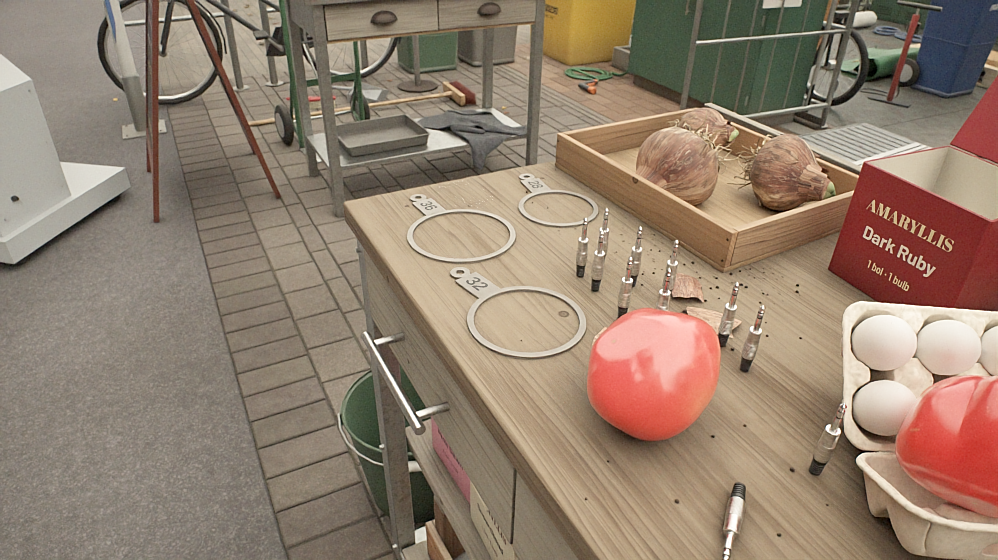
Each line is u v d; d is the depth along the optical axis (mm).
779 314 638
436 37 4335
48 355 1870
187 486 1491
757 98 3486
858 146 3416
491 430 532
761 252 720
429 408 645
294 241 2465
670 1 3777
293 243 2460
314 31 2230
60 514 1410
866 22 6200
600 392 462
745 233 686
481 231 770
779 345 597
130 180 2910
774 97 3546
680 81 3873
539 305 644
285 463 1559
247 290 2183
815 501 448
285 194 2806
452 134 2889
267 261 2349
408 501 1124
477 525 899
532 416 515
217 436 1625
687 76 3049
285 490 1492
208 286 2195
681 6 3710
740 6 3339
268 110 3746
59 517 1403
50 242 2428
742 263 711
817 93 4062
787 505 445
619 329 485
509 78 4372
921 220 596
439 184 878
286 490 1492
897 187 612
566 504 445
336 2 2186
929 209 586
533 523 520
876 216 640
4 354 1868
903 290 628
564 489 455
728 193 859
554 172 919
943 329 462
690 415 454
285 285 2211
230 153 3192
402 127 2944
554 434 499
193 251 2388
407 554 1170
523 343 593
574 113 3782
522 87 4211
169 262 2321
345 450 1599
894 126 3755
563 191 860
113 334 1962
